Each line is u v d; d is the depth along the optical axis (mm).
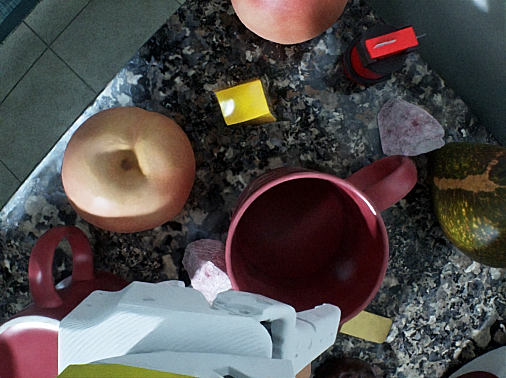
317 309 193
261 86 288
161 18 1169
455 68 365
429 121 278
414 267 317
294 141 312
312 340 169
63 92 1181
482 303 319
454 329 320
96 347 127
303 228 311
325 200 310
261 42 308
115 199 237
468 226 250
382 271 219
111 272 317
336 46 308
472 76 352
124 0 1166
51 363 223
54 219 315
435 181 279
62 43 1173
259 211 311
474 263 317
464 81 370
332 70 309
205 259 291
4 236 316
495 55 300
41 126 1186
